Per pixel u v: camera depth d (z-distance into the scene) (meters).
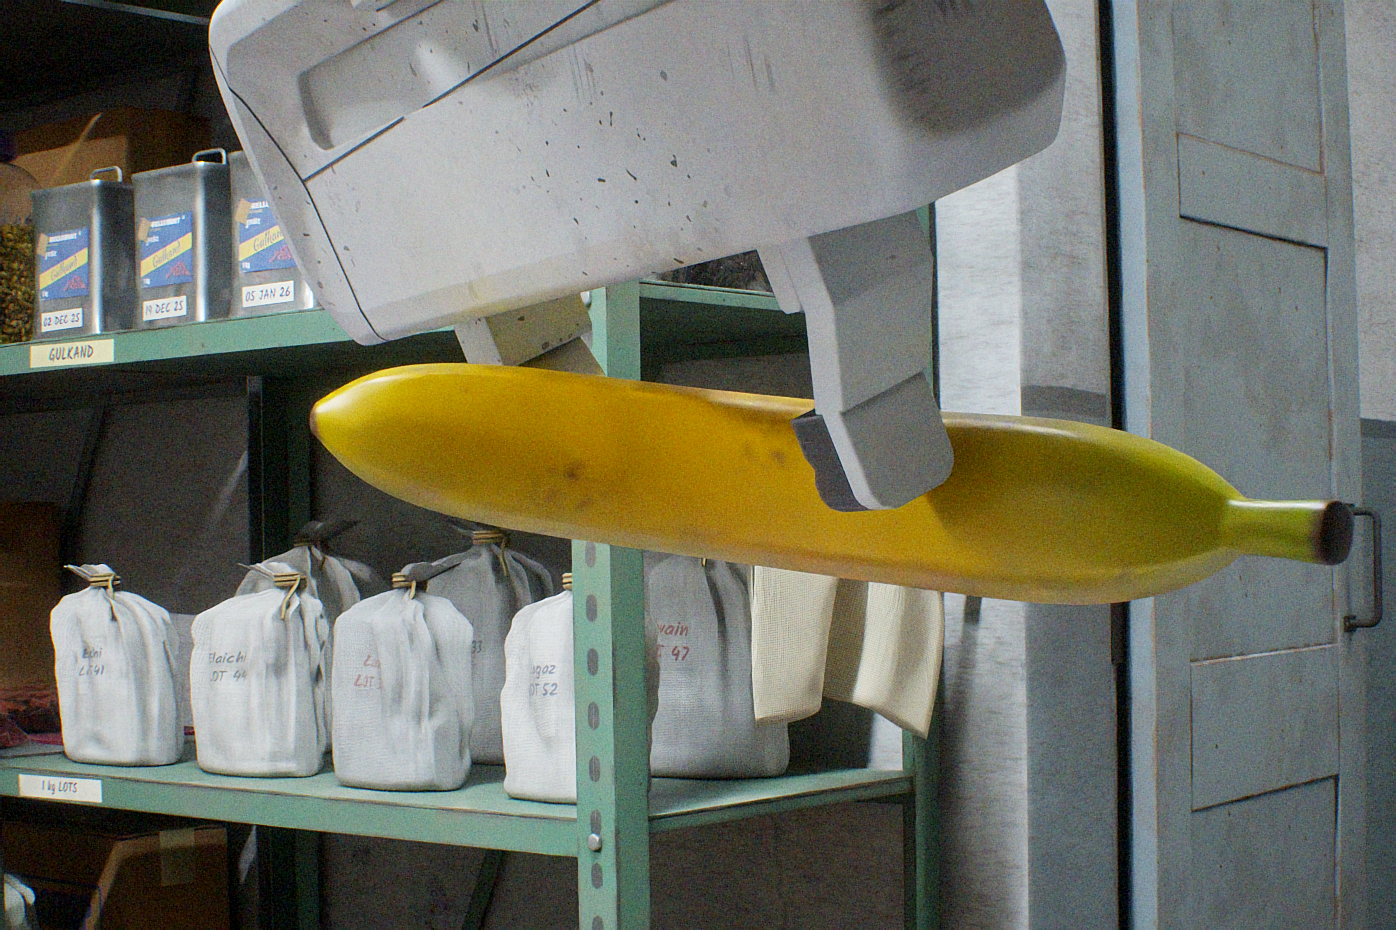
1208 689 2.325
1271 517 0.374
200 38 2.687
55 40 2.664
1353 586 2.619
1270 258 2.483
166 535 2.825
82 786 2.215
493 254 0.430
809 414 0.393
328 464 2.649
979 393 2.130
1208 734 2.324
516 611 2.268
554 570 2.280
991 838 2.117
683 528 0.424
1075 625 2.163
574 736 1.918
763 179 0.357
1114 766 2.242
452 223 0.438
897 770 2.154
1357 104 2.917
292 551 2.477
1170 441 2.272
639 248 0.392
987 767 2.121
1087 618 2.179
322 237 0.482
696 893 2.324
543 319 0.466
